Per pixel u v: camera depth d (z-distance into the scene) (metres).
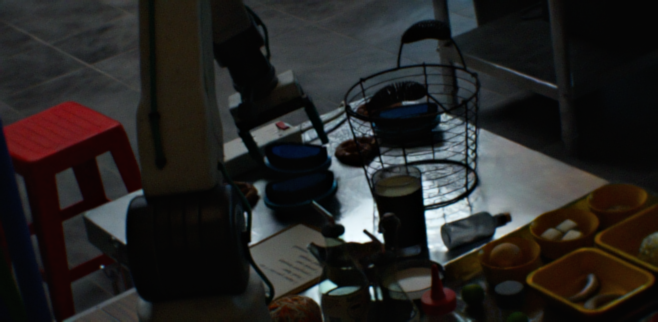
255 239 2.403
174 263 1.873
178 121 1.913
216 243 1.864
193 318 1.900
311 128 2.707
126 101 5.153
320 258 2.193
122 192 4.539
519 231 2.252
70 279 3.768
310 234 2.383
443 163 2.541
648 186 4.099
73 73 5.457
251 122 2.539
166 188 1.901
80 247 4.267
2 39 5.895
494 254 2.166
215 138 1.943
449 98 4.711
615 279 2.112
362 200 2.467
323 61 5.208
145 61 1.956
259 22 2.487
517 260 2.164
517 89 4.777
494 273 2.149
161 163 1.899
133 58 5.498
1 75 5.550
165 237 1.871
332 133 2.708
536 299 2.125
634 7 4.517
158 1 1.983
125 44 5.638
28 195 3.713
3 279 3.626
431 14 5.451
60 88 5.348
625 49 4.411
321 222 2.421
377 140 2.627
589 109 4.575
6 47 5.808
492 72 4.470
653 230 2.222
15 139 3.793
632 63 4.339
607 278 2.124
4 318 3.657
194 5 1.975
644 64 4.367
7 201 2.056
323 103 4.898
